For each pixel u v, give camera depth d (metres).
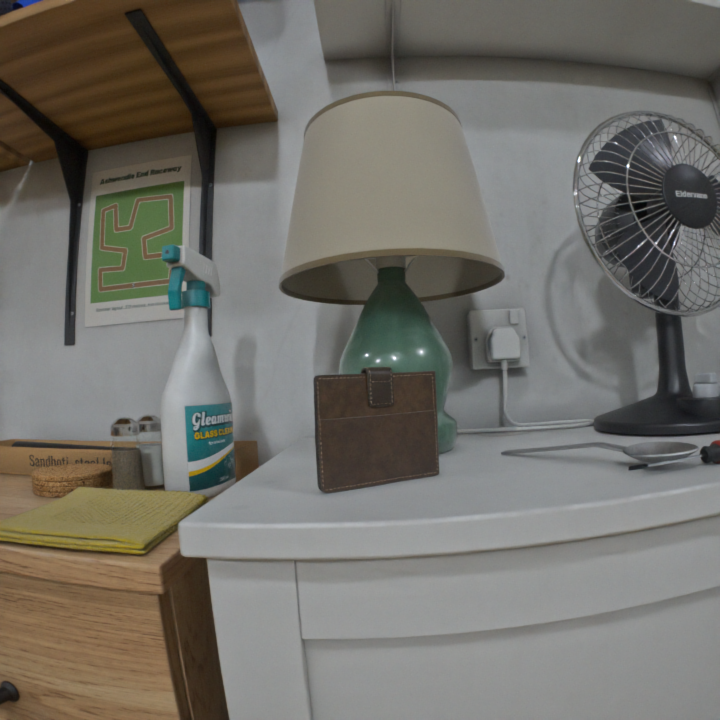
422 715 0.252
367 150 0.423
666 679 0.250
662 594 0.248
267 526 0.245
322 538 0.243
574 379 0.692
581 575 0.250
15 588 0.283
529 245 0.709
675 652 0.251
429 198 0.413
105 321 0.710
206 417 0.468
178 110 0.661
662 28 0.609
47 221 0.728
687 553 0.250
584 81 0.730
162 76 0.570
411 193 0.410
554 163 0.719
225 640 0.251
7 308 0.718
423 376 0.361
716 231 0.449
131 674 0.278
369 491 0.317
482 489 0.302
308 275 0.583
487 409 0.691
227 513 0.266
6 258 0.725
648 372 0.690
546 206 0.713
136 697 0.276
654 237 0.484
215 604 0.253
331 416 0.322
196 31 0.491
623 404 0.687
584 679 0.252
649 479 0.275
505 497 0.276
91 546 0.284
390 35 0.675
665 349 0.510
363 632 0.250
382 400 0.341
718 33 0.591
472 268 0.575
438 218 0.410
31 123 0.612
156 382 0.703
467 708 0.252
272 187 0.723
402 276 0.509
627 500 0.242
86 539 0.290
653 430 0.443
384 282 0.504
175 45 0.511
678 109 0.725
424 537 0.243
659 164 0.488
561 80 0.731
